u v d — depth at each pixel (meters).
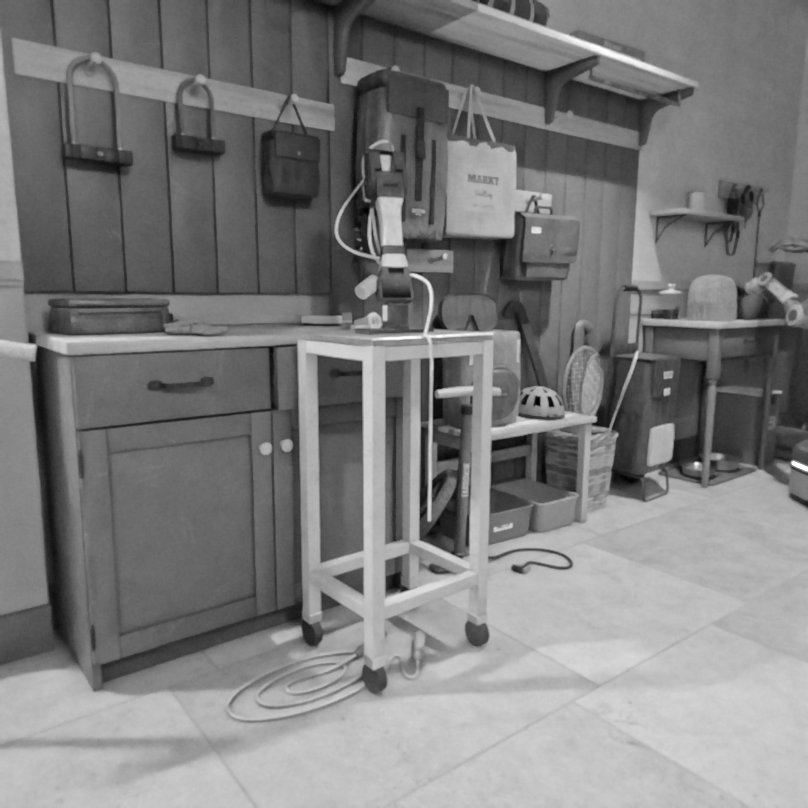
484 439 1.660
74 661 1.678
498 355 2.395
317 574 1.696
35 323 1.734
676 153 3.361
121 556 1.533
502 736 1.402
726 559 2.345
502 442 2.833
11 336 1.600
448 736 1.400
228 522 1.683
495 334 2.379
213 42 1.899
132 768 1.305
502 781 1.274
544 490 2.810
